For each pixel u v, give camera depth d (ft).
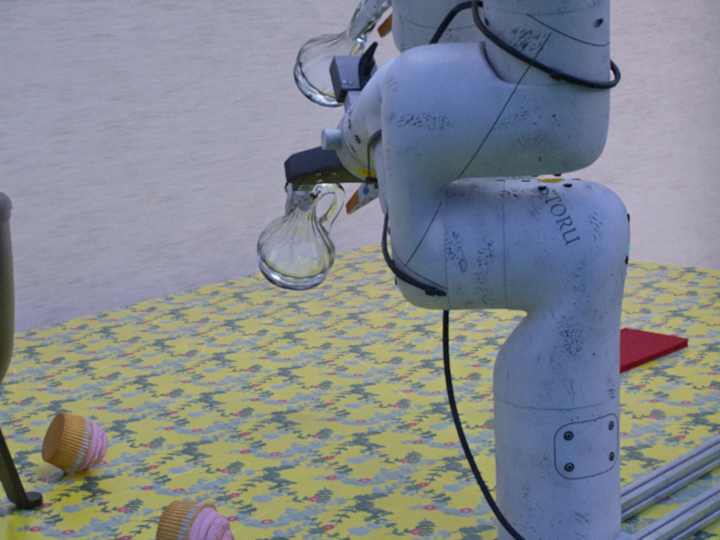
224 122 7.716
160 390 5.536
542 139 2.924
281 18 7.937
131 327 6.627
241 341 6.250
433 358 5.796
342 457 4.632
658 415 4.889
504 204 3.111
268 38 7.882
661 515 3.985
